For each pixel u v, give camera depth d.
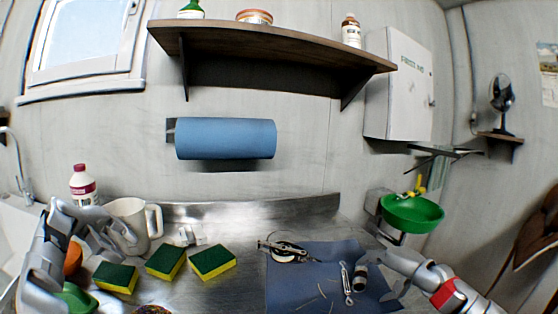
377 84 0.662
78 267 0.207
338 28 0.656
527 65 0.345
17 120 0.266
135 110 0.495
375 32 0.630
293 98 0.646
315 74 0.657
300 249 0.453
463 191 0.954
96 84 0.408
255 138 0.473
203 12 0.402
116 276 0.242
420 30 0.823
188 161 0.574
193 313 0.247
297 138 0.674
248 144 0.470
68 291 0.115
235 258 0.411
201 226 0.528
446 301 0.133
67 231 0.135
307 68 0.644
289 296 0.323
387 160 0.840
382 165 0.833
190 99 0.547
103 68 0.430
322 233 0.581
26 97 0.268
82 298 0.132
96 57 0.411
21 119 0.280
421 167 0.964
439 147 0.754
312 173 0.715
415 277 0.210
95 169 0.467
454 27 0.884
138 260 0.347
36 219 0.274
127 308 0.200
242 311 0.275
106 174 0.485
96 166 0.467
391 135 0.620
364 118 0.747
